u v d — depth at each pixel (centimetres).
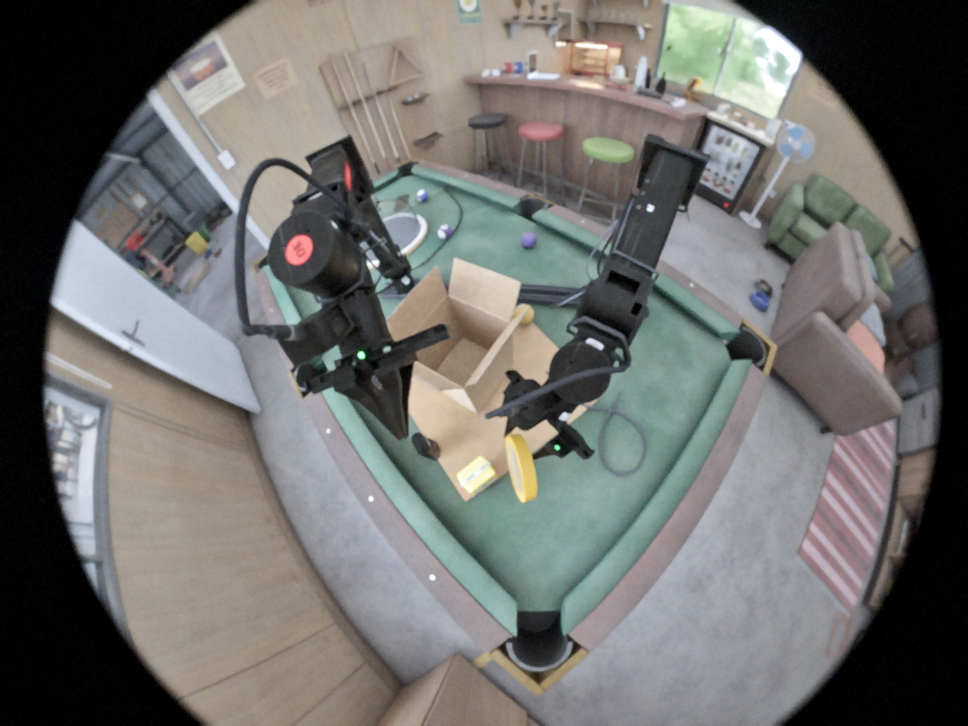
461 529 49.6
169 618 33.8
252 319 203.4
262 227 147.9
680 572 97.6
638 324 27.3
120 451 50.6
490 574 42.8
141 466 57.7
